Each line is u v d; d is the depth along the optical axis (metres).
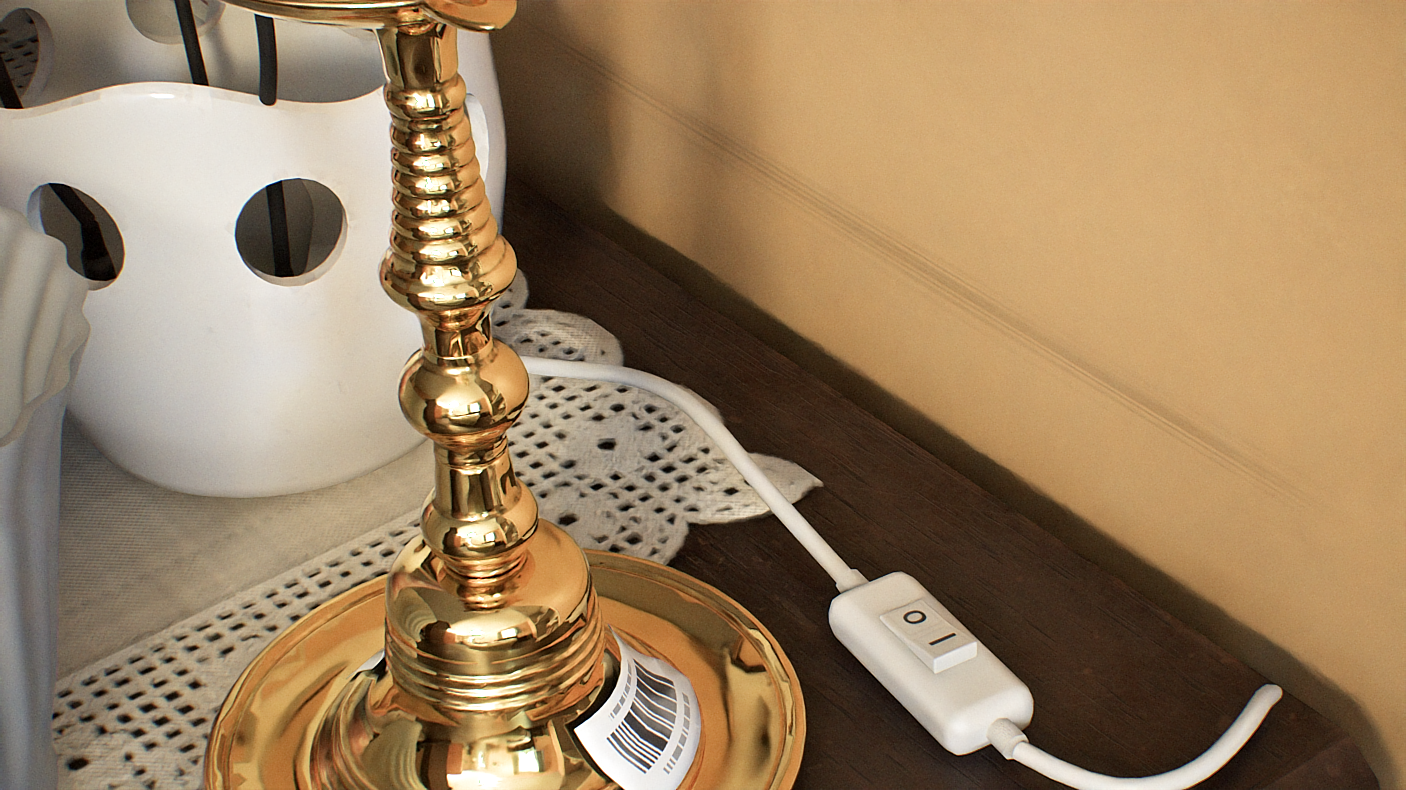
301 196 0.772
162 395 0.735
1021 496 0.798
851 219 0.810
